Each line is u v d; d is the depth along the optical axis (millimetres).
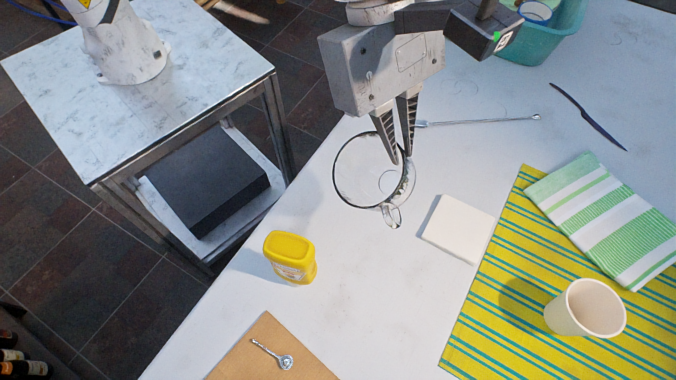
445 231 634
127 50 769
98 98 805
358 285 599
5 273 1357
